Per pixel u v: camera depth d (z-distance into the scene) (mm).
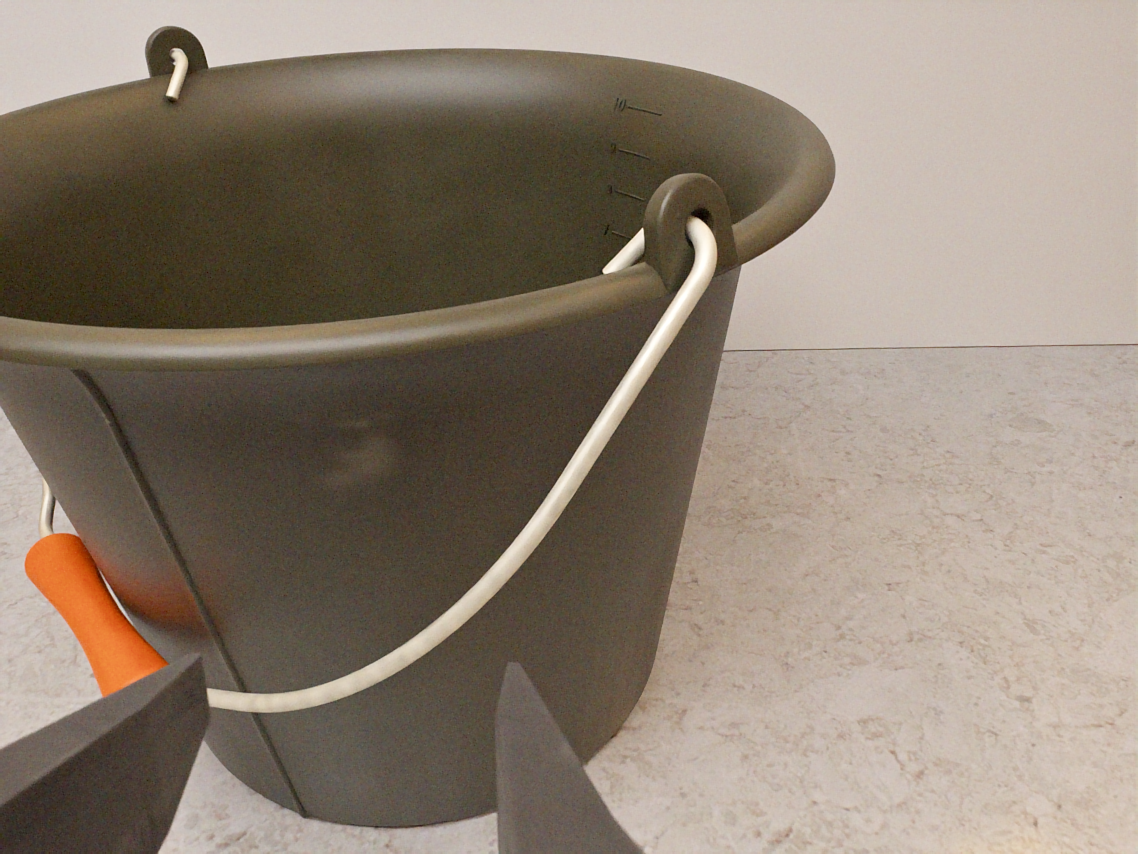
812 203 262
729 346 690
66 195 376
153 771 109
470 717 322
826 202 631
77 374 225
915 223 638
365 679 240
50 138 375
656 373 274
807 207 259
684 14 569
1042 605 460
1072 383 641
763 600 468
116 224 399
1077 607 458
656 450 298
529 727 103
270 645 290
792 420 609
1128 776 376
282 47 581
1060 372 654
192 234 430
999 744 391
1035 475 551
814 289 665
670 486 323
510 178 459
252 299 460
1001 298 667
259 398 224
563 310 206
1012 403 621
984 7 565
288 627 283
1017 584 473
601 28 574
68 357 195
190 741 119
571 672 335
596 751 393
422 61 453
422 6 568
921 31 573
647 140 409
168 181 417
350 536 257
